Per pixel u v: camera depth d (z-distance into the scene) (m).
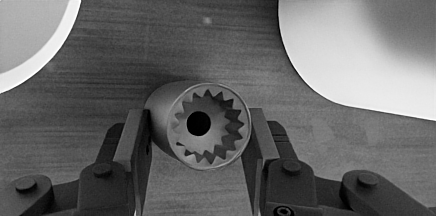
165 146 0.123
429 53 0.098
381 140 0.191
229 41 0.166
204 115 0.136
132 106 0.157
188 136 0.130
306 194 0.093
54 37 0.079
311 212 0.080
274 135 0.130
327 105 0.182
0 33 0.089
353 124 0.186
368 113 0.188
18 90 0.146
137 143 0.118
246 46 0.168
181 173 0.165
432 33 0.093
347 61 0.133
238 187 0.173
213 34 0.164
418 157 0.198
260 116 0.133
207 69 0.164
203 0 0.161
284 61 0.174
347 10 0.121
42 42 0.079
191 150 0.131
